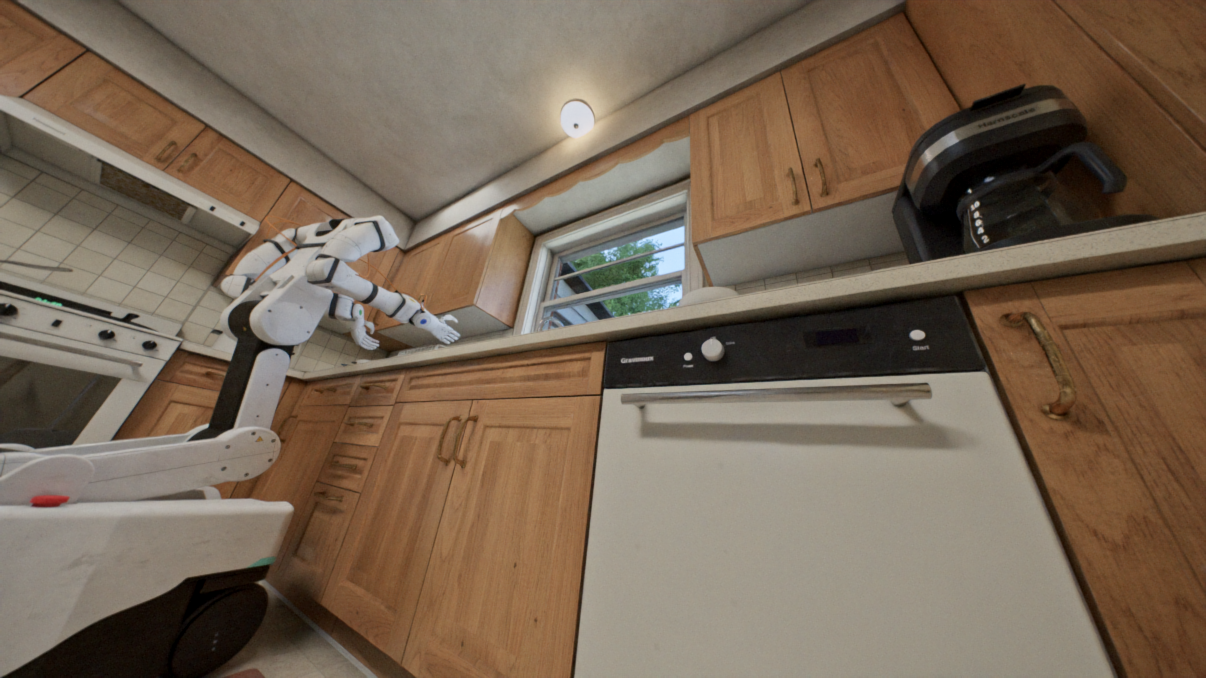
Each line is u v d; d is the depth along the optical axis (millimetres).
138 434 1295
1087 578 325
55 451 728
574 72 1579
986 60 732
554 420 764
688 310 653
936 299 470
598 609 540
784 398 473
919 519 394
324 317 2163
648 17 1363
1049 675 310
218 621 764
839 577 409
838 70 1093
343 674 818
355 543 971
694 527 515
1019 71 649
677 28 1385
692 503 531
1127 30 476
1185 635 289
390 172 2268
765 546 460
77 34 1420
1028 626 326
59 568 580
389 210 2530
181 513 717
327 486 1194
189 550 716
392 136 2009
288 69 1716
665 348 672
